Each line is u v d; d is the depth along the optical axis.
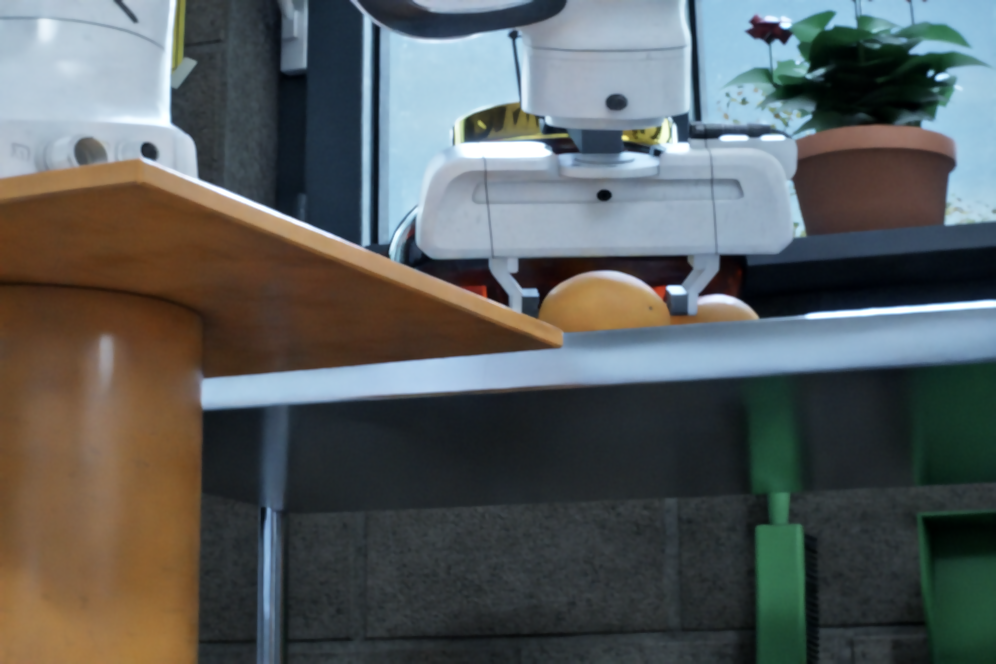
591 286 1.173
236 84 2.254
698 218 1.166
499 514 1.993
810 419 1.220
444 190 1.144
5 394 0.818
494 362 1.117
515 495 1.587
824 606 1.867
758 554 1.774
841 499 1.888
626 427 1.244
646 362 1.091
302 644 2.028
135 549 0.827
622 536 1.947
